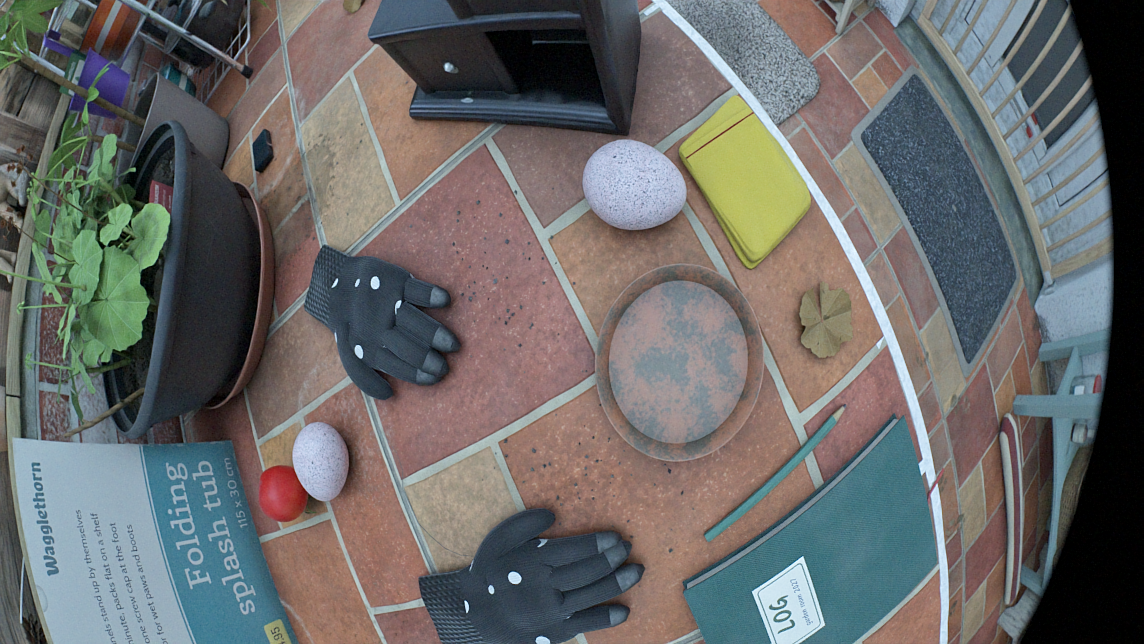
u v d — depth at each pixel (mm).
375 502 358
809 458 202
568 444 289
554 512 283
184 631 262
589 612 238
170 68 610
